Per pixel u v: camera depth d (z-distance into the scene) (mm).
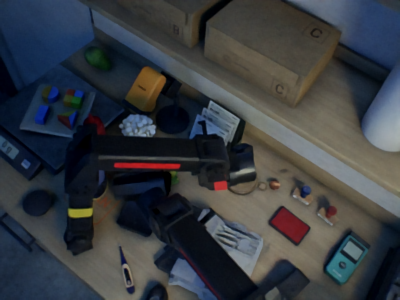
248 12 780
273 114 759
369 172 705
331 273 1014
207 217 865
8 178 1092
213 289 597
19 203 1055
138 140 714
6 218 1932
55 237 1015
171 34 838
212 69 804
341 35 839
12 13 1791
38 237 1010
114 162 687
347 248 1054
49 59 1882
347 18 804
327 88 809
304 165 1187
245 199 1137
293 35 755
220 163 759
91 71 1346
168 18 809
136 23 858
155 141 727
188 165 748
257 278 1014
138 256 1013
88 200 781
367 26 788
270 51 723
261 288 564
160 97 1314
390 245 1103
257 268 1028
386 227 1134
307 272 1036
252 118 1141
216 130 1103
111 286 963
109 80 1332
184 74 1199
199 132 1135
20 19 1781
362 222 1135
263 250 1058
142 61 1345
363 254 1051
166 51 831
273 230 1093
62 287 1782
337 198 1171
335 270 1018
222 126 1121
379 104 689
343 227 1120
